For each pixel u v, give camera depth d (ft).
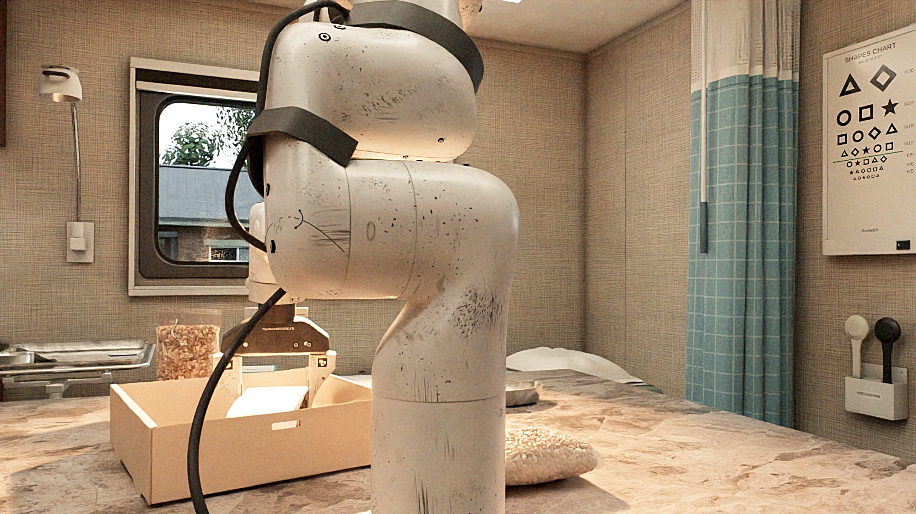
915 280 5.160
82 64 6.497
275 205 1.330
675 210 7.188
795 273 6.166
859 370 5.423
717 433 3.322
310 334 3.029
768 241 5.710
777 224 5.676
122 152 6.632
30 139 6.324
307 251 1.287
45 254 6.369
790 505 2.305
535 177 8.492
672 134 7.240
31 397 6.319
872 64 5.320
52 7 6.399
